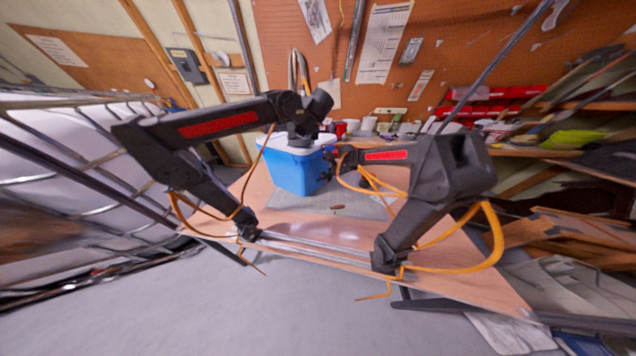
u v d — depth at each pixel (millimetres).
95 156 641
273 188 767
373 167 993
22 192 525
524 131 1168
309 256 457
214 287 948
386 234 336
